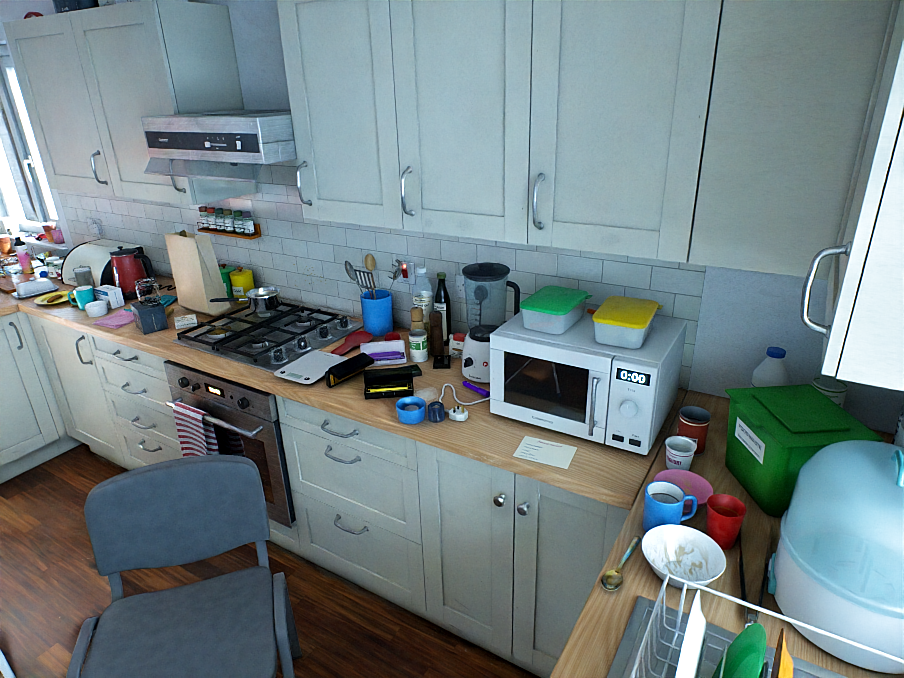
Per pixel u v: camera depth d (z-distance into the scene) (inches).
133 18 83.66
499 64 58.75
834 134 46.47
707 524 48.91
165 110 87.05
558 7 53.71
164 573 95.20
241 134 72.83
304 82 72.09
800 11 44.89
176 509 68.56
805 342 64.81
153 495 67.41
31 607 89.70
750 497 54.56
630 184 56.23
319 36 68.71
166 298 111.42
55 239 146.11
